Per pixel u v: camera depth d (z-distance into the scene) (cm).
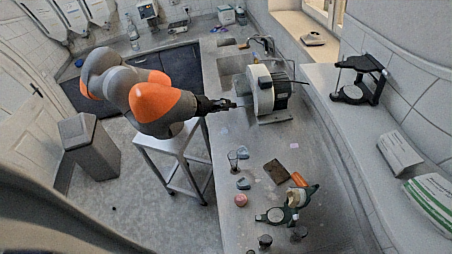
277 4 165.4
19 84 174.5
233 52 192.1
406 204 39.2
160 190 210.2
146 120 59.3
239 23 239.6
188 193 182.7
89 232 14.5
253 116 136.3
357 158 50.0
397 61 50.3
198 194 173.2
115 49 244.8
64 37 215.4
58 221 11.6
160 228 183.3
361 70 52.5
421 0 42.9
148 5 213.8
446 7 39.8
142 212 195.4
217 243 169.8
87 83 73.2
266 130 127.7
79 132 174.8
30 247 9.7
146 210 196.6
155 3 223.5
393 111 56.6
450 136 41.1
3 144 152.6
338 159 102.1
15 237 9.2
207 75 171.9
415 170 44.1
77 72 224.9
